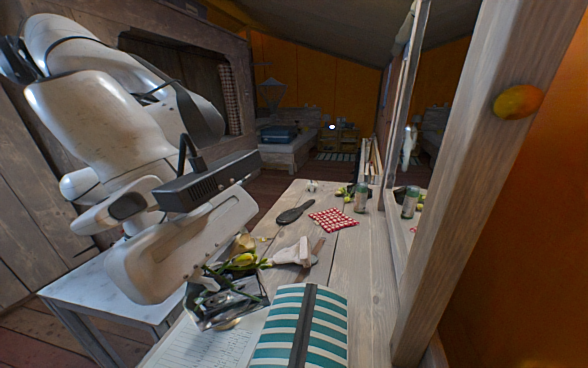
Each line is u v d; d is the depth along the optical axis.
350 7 1.655
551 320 0.300
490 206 0.220
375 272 0.588
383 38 2.239
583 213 0.272
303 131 4.681
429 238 0.269
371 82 4.487
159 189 0.178
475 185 0.214
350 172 3.624
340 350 0.316
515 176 0.397
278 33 4.299
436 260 0.264
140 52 2.482
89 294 0.600
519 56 0.164
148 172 0.231
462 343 0.500
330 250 0.673
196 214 0.265
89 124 0.210
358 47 3.071
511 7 0.160
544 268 0.317
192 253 0.257
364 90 4.581
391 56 2.989
